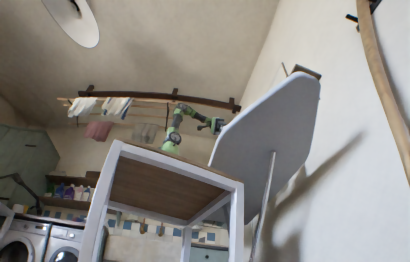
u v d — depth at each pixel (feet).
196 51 6.068
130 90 7.704
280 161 2.844
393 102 1.224
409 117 1.402
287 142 2.481
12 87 7.201
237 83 7.431
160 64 6.573
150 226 8.563
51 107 7.973
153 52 6.044
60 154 8.732
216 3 4.711
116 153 2.026
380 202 1.696
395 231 1.485
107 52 5.922
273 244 4.129
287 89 1.750
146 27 5.259
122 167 2.543
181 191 3.052
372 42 1.577
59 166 8.528
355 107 1.999
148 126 7.625
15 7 5.305
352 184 2.145
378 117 1.681
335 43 2.347
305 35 3.134
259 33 5.290
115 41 5.612
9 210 5.032
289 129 2.272
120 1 4.819
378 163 1.715
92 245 1.701
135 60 6.299
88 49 5.828
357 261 1.960
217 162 2.993
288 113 2.048
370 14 1.773
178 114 3.565
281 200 4.010
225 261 6.832
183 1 4.716
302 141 2.420
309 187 3.095
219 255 6.857
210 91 7.929
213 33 5.403
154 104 8.606
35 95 7.409
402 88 1.483
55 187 8.171
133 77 7.056
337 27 2.354
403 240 1.391
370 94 1.774
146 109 8.868
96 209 1.796
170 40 5.641
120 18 5.095
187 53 6.149
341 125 2.301
